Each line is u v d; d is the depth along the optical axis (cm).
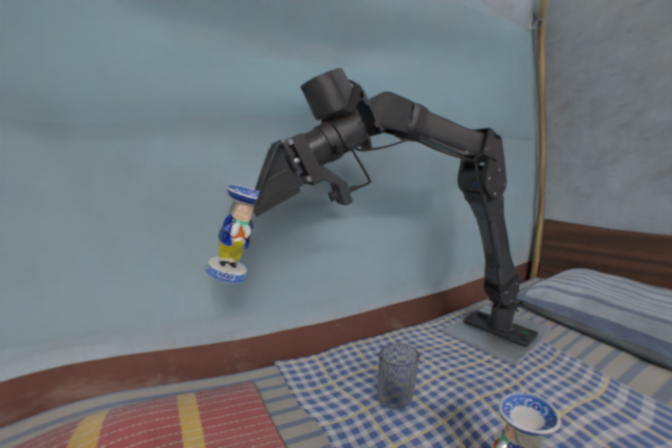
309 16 58.0
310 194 65.4
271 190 41.4
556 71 90.3
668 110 69.0
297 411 45.9
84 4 40.7
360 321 76.7
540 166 99.1
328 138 42.7
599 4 78.6
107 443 33.5
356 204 70.7
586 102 83.4
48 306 45.0
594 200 85.3
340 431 41.2
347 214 70.1
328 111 42.5
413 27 69.8
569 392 43.2
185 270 56.5
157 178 51.5
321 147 42.7
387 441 38.6
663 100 69.6
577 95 85.5
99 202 47.0
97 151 45.4
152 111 48.7
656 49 70.3
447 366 56.3
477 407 43.3
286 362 60.5
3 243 41.1
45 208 42.8
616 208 79.5
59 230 44.3
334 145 43.1
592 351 53.6
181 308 57.0
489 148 50.3
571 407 40.2
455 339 66.3
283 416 44.6
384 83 68.8
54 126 41.5
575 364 50.0
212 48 51.2
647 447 34.9
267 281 64.3
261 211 41.5
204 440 36.9
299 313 68.8
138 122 48.0
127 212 49.8
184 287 56.8
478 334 65.1
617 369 48.1
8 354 43.7
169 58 48.0
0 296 42.0
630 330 51.0
